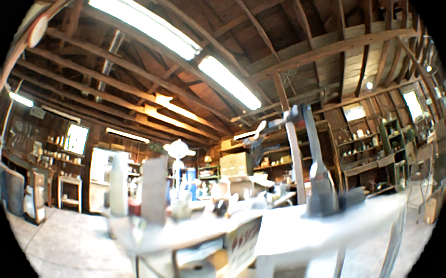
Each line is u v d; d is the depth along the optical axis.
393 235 0.108
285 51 1.863
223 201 0.712
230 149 4.497
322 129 3.153
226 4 1.942
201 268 0.705
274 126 0.733
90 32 1.716
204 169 5.193
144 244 0.250
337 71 2.090
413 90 1.146
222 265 1.099
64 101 2.107
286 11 1.744
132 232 0.314
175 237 0.338
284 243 0.248
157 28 0.940
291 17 1.892
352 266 0.446
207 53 2.900
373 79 1.992
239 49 2.717
